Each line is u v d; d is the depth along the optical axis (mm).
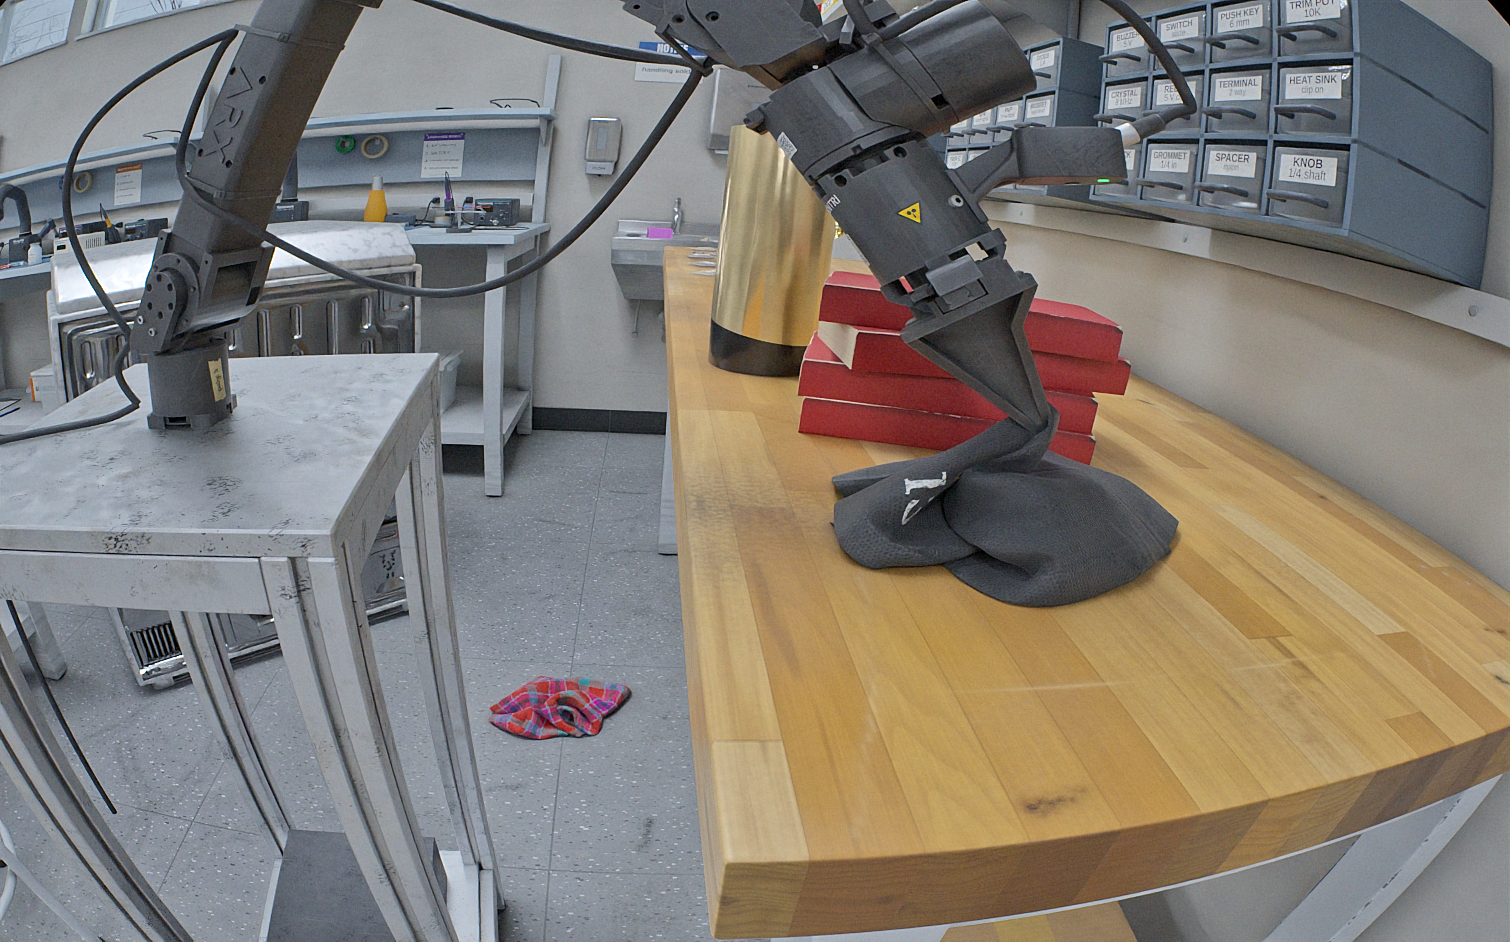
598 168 2613
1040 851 187
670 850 1185
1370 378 495
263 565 338
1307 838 214
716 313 636
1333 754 213
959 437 486
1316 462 562
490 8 2359
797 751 218
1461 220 344
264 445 435
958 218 315
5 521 298
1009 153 316
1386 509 478
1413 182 332
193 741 1221
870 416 490
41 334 2633
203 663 736
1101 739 227
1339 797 204
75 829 388
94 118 325
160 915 473
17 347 2632
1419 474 444
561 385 3064
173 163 2392
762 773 207
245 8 2173
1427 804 228
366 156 2493
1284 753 216
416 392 572
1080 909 595
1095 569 314
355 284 1405
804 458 456
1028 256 1122
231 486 374
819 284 619
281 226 1536
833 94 301
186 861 944
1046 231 1060
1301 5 326
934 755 219
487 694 1530
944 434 487
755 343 624
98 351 1046
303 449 434
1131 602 317
